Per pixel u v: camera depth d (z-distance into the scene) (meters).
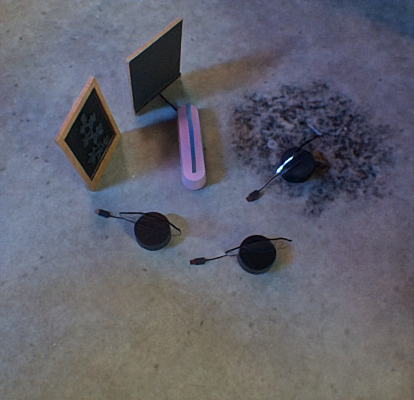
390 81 1.315
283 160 1.164
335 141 1.234
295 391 0.986
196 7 1.425
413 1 1.438
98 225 1.137
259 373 1.001
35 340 1.027
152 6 1.427
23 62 1.338
